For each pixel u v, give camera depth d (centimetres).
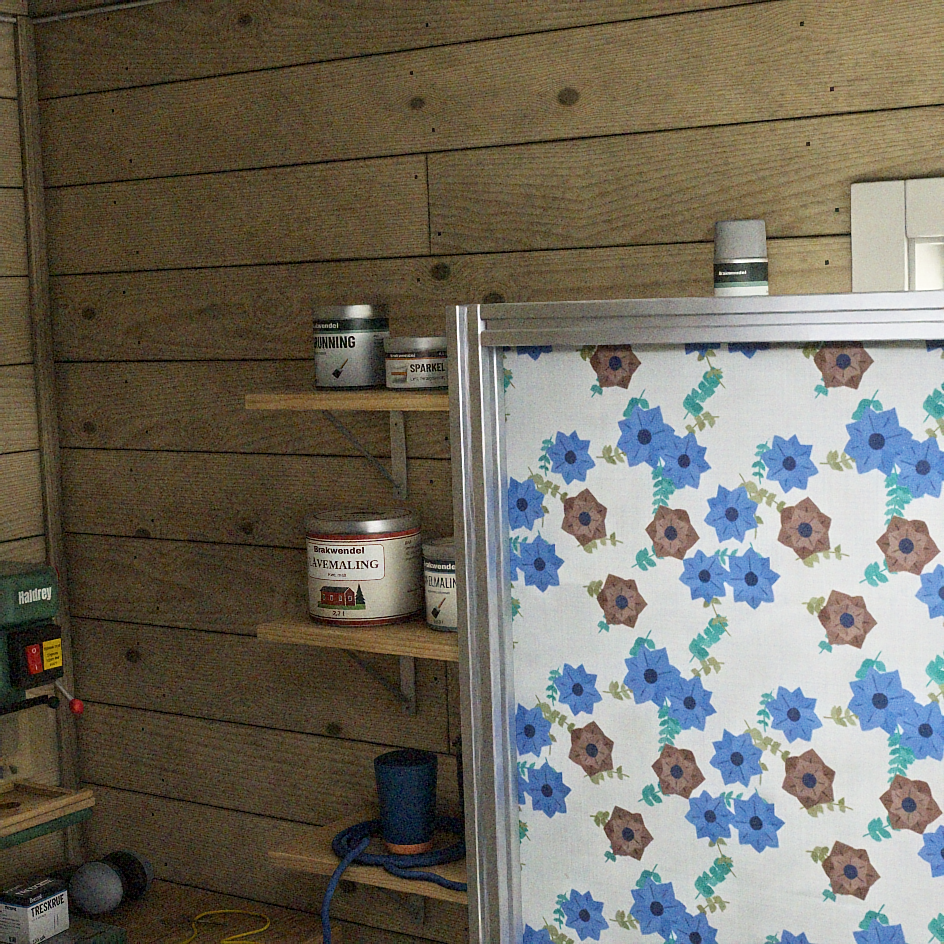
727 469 157.5
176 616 284.8
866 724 152.4
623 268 230.9
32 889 254.6
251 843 280.6
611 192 230.7
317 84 256.7
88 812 258.4
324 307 237.8
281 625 241.1
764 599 156.7
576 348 165.2
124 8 276.5
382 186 251.9
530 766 173.3
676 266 226.4
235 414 272.8
